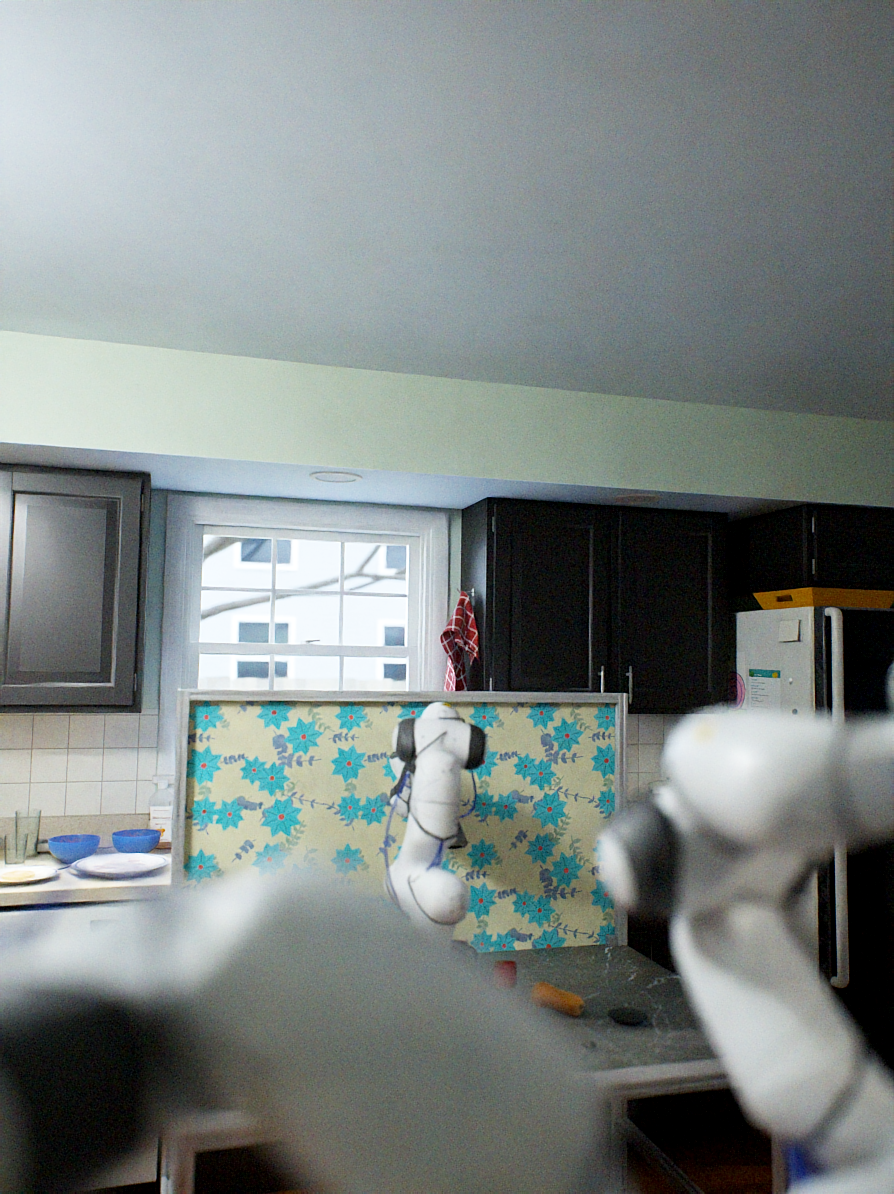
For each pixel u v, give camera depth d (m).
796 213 1.959
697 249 2.129
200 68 1.517
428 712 2.337
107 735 3.334
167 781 3.266
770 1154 3.178
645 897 0.865
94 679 3.036
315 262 2.229
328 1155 0.374
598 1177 0.380
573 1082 0.388
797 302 2.427
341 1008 0.383
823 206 1.929
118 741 3.342
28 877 2.758
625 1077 2.074
